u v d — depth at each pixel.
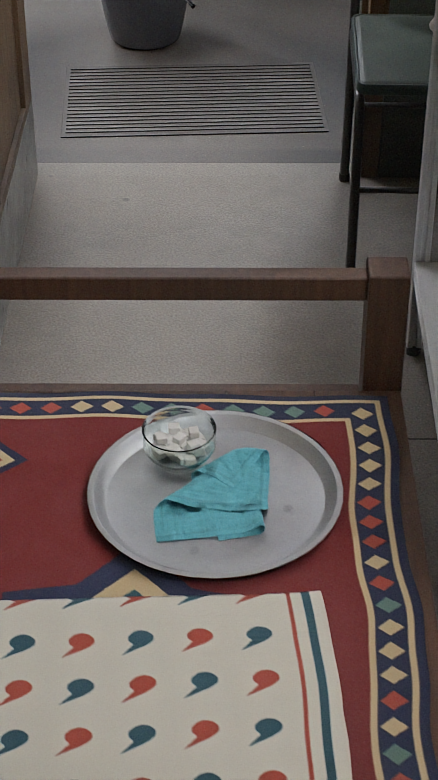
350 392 2.229
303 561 1.920
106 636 1.808
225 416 2.137
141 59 4.237
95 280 2.137
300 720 1.699
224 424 2.135
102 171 3.689
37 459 2.091
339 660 1.778
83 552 1.935
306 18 4.479
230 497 1.999
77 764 1.649
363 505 2.003
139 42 4.257
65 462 2.086
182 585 1.885
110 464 2.059
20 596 1.870
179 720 1.700
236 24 4.442
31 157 3.521
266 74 4.139
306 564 1.916
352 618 1.834
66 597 1.868
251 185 3.629
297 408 2.179
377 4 3.399
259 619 1.830
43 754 1.661
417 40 3.163
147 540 1.946
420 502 2.667
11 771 1.642
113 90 4.056
